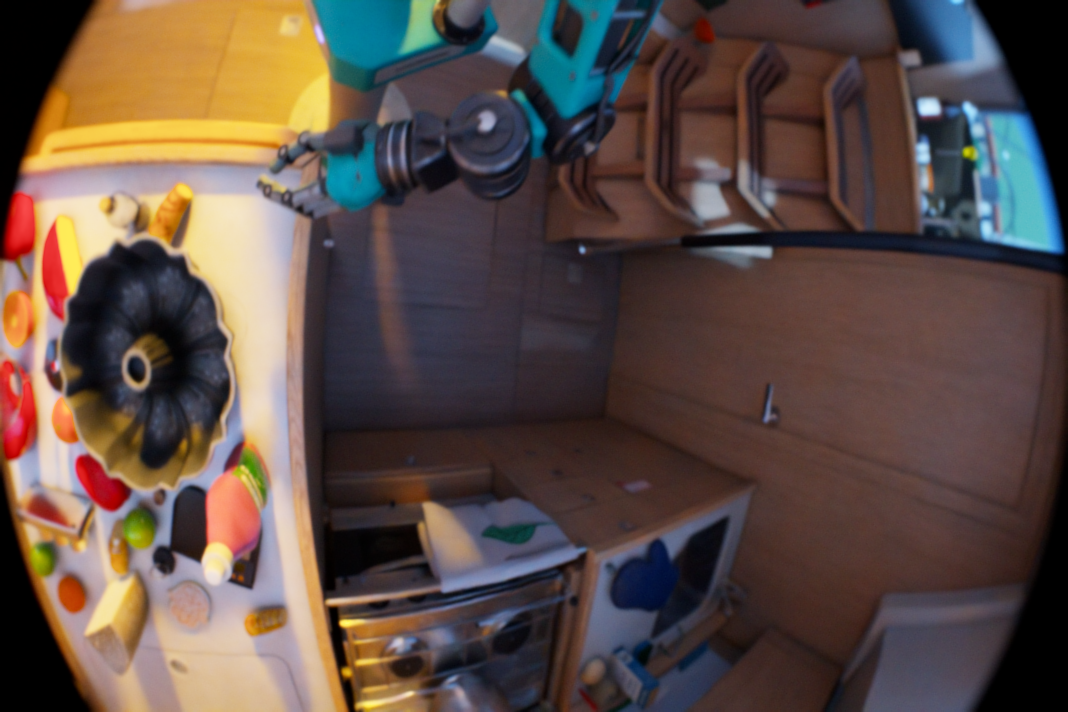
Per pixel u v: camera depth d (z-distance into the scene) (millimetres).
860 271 855
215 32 760
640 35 224
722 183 1136
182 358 322
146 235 235
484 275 1500
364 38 394
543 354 1701
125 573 272
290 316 401
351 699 750
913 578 611
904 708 320
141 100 658
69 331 191
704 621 1180
